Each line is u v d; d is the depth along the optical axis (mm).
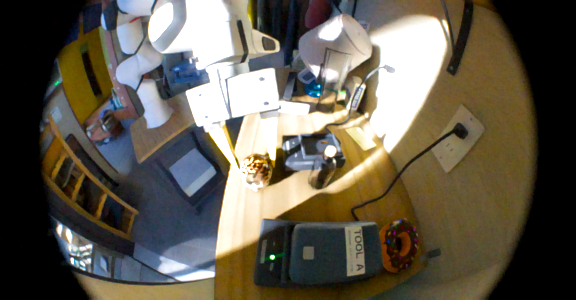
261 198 255
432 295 73
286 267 138
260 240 178
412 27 198
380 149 370
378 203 258
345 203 258
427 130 228
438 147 193
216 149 840
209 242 812
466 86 112
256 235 208
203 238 822
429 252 161
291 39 1217
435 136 206
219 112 191
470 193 109
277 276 144
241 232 208
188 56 1594
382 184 291
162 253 646
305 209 247
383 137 392
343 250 127
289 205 251
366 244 130
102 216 563
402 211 243
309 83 521
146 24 899
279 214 237
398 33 254
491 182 67
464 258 71
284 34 1557
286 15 1360
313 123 419
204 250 763
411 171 274
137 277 400
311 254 122
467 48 80
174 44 139
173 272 575
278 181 283
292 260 126
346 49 353
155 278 480
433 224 179
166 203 933
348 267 113
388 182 295
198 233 839
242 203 244
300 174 298
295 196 264
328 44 370
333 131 402
